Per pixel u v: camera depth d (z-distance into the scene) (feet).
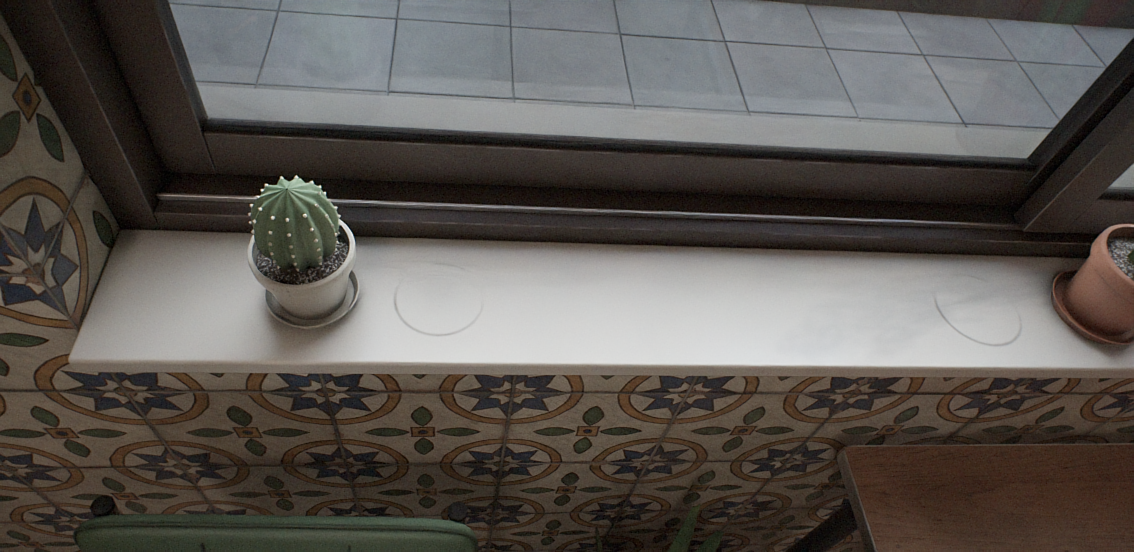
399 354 2.184
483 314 2.308
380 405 2.616
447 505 3.496
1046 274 2.715
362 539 2.196
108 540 2.129
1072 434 3.230
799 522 4.048
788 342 2.382
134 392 2.437
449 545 2.247
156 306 2.186
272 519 2.188
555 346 2.266
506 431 2.857
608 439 2.977
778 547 4.435
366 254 2.398
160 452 2.828
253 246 2.069
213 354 2.111
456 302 2.324
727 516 3.886
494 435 2.880
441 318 2.280
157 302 2.195
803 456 3.253
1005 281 2.668
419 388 2.530
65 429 2.625
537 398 2.643
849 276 2.592
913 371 2.397
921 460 2.830
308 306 2.118
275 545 2.180
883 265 2.645
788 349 2.365
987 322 2.536
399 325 2.246
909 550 2.601
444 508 3.528
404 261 2.399
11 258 1.847
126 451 2.803
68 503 3.197
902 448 2.852
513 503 3.528
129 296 2.196
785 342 2.381
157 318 2.162
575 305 2.372
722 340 2.356
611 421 2.839
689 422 2.889
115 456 2.834
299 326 2.157
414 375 2.454
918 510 2.700
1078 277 2.542
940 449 2.870
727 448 3.127
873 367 2.366
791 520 4.010
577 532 3.959
